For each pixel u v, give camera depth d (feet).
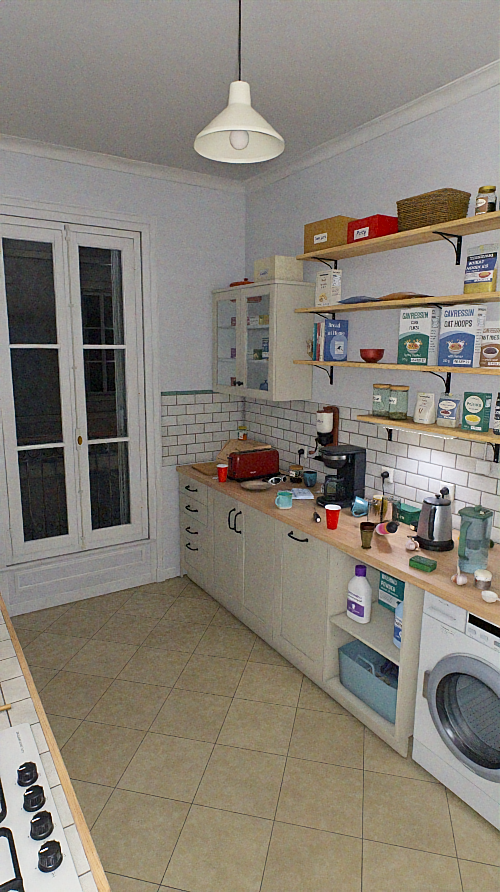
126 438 12.517
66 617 11.614
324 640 8.775
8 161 10.205
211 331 13.111
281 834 6.505
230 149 5.644
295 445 12.211
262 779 7.327
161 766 7.537
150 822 6.652
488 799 6.615
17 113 9.020
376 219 8.686
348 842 6.409
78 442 11.638
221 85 7.982
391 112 8.797
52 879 2.940
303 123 9.319
